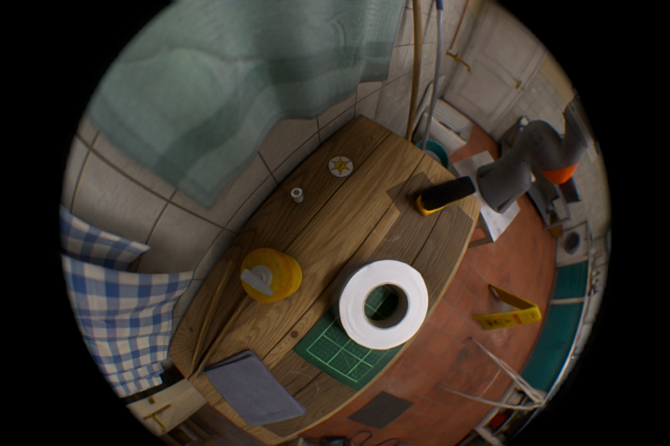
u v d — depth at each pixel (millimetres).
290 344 281
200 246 262
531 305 517
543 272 1049
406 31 236
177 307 261
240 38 53
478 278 1108
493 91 1022
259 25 50
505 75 680
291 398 230
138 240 124
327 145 396
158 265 176
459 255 325
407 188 365
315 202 356
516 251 1153
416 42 234
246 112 103
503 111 1115
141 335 82
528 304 554
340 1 53
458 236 336
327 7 57
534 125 194
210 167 106
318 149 392
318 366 266
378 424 755
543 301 932
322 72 120
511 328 926
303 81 114
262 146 257
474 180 550
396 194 361
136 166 85
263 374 241
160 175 67
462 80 1256
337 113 363
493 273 1110
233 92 79
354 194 360
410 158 388
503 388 645
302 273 319
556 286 837
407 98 685
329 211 351
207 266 312
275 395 227
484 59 738
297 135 312
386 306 299
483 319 918
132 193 94
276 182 365
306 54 89
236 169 131
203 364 231
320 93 138
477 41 577
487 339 938
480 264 1139
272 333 286
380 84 399
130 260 91
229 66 62
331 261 325
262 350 274
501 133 1386
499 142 1483
